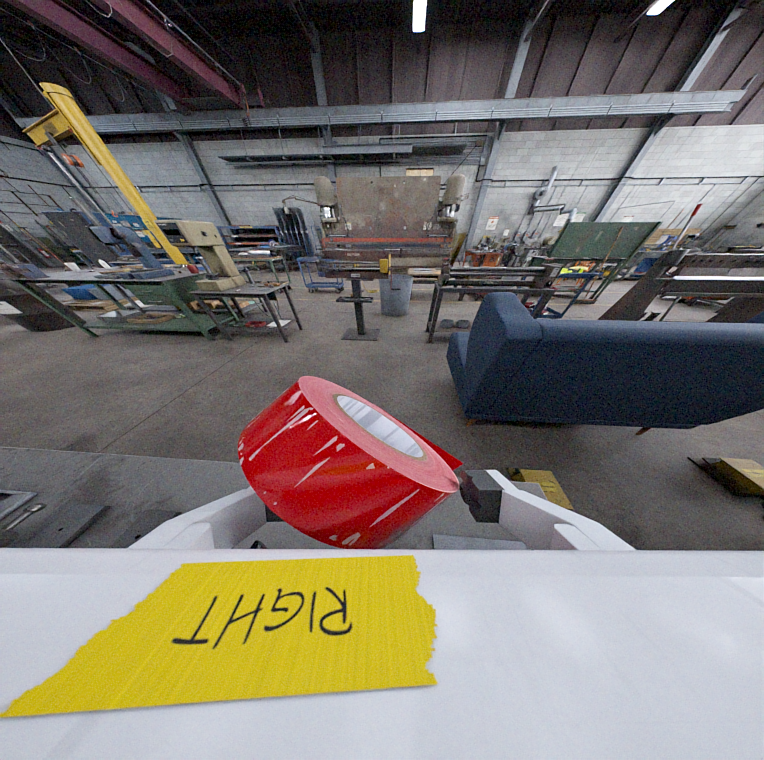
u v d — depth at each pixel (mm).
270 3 5474
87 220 6259
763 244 8045
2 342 2623
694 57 6201
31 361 2223
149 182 9267
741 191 8217
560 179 8259
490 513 75
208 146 8266
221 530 63
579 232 3505
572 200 8764
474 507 77
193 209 9942
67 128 3100
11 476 371
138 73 5547
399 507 64
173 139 8263
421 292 4946
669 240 5412
